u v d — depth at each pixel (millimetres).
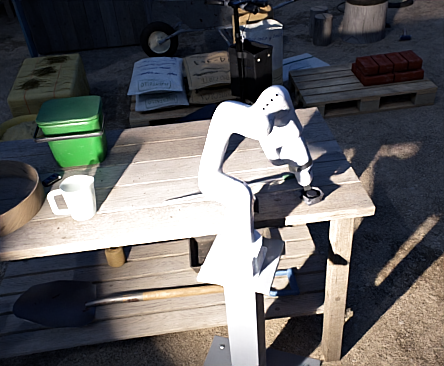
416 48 4566
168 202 1601
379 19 4681
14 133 3277
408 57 3773
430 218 2676
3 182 1753
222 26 4548
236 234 1359
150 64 3754
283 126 1331
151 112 3639
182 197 1625
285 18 5584
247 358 1677
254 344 1618
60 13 4964
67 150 1781
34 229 1547
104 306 2015
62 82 3651
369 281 2344
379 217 2710
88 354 2132
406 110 3656
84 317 1955
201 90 3649
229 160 1787
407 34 4862
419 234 2581
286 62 4516
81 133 1742
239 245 1382
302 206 1539
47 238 1506
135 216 1561
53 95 3517
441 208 2736
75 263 2234
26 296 1979
